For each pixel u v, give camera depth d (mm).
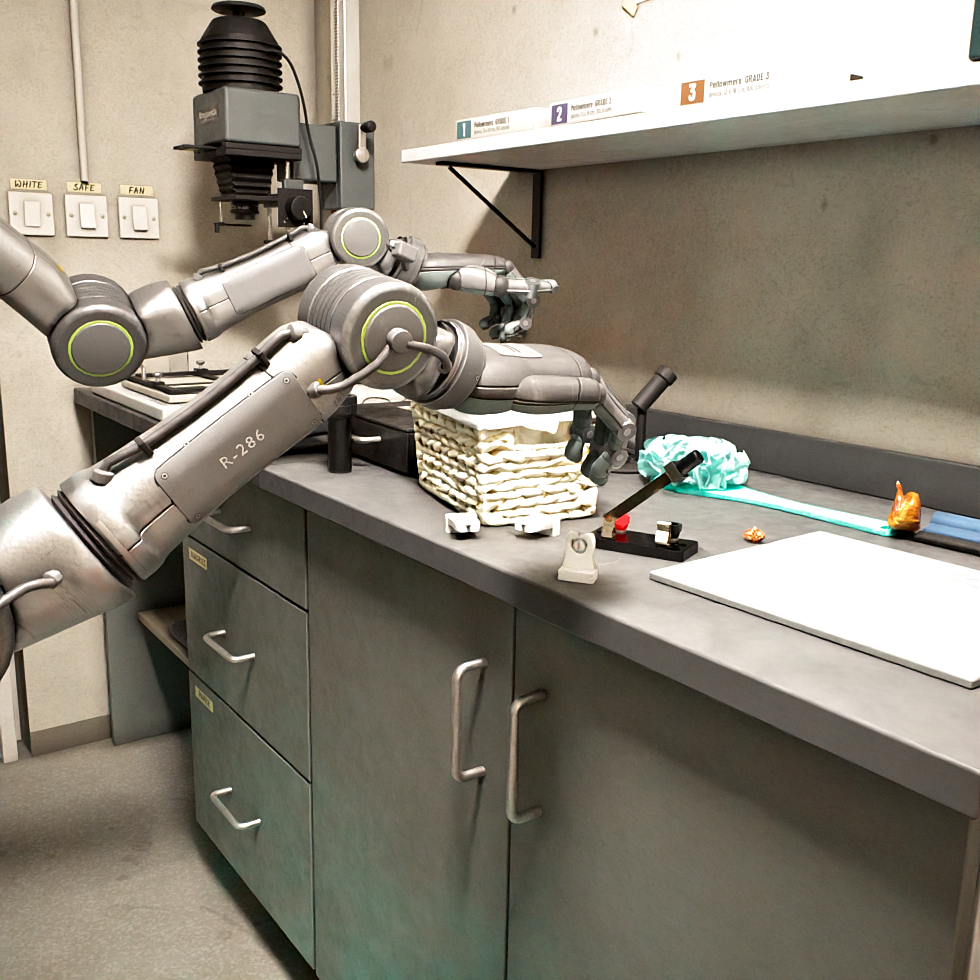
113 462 598
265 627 1491
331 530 1275
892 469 1247
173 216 2261
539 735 957
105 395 2018
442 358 672
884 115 1072
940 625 788
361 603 1229
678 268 1521
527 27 1744
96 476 594
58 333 1101
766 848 741
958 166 1155
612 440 794
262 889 1625
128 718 2365
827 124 1145
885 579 904
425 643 1113
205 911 1768
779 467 1388
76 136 2115
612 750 872
